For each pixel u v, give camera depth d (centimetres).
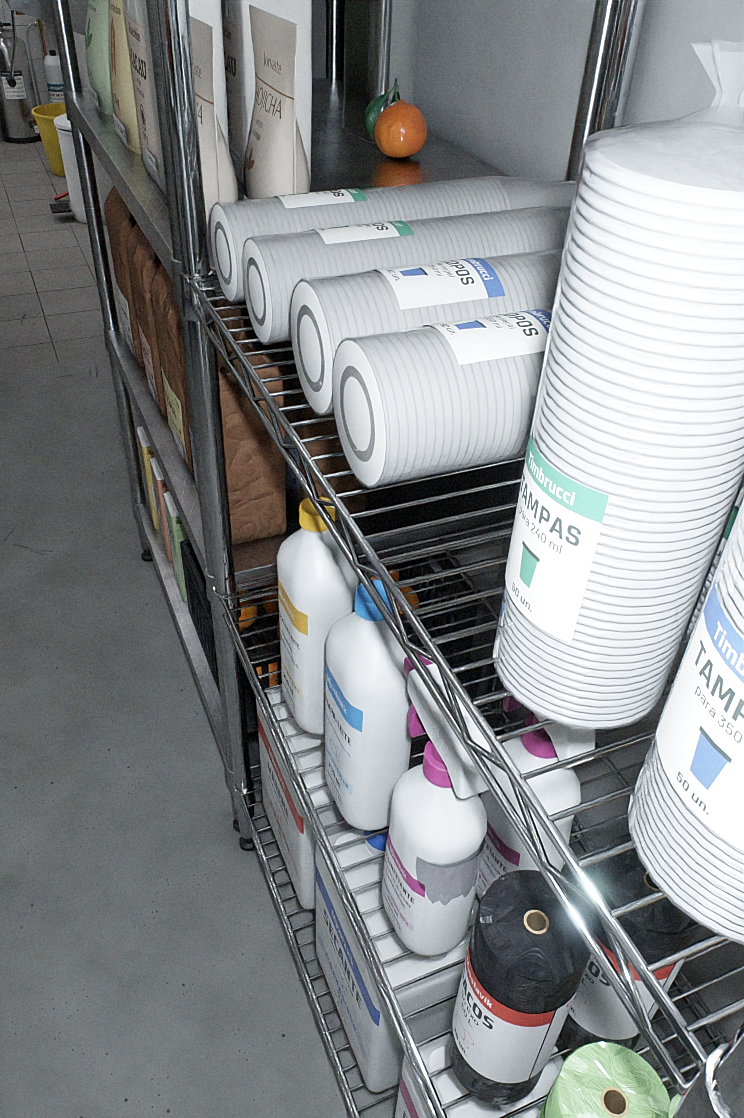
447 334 49.4
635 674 37.0
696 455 29.8
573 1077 47.3
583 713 38.7
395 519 114.3
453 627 145.0
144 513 176.4
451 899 64.0
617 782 114.5
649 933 52.0
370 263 64.9
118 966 120.7
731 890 30.3
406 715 69.1
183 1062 111.5
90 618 173.8
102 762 147.0
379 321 54.2
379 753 70.7
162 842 135.8
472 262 58.1
